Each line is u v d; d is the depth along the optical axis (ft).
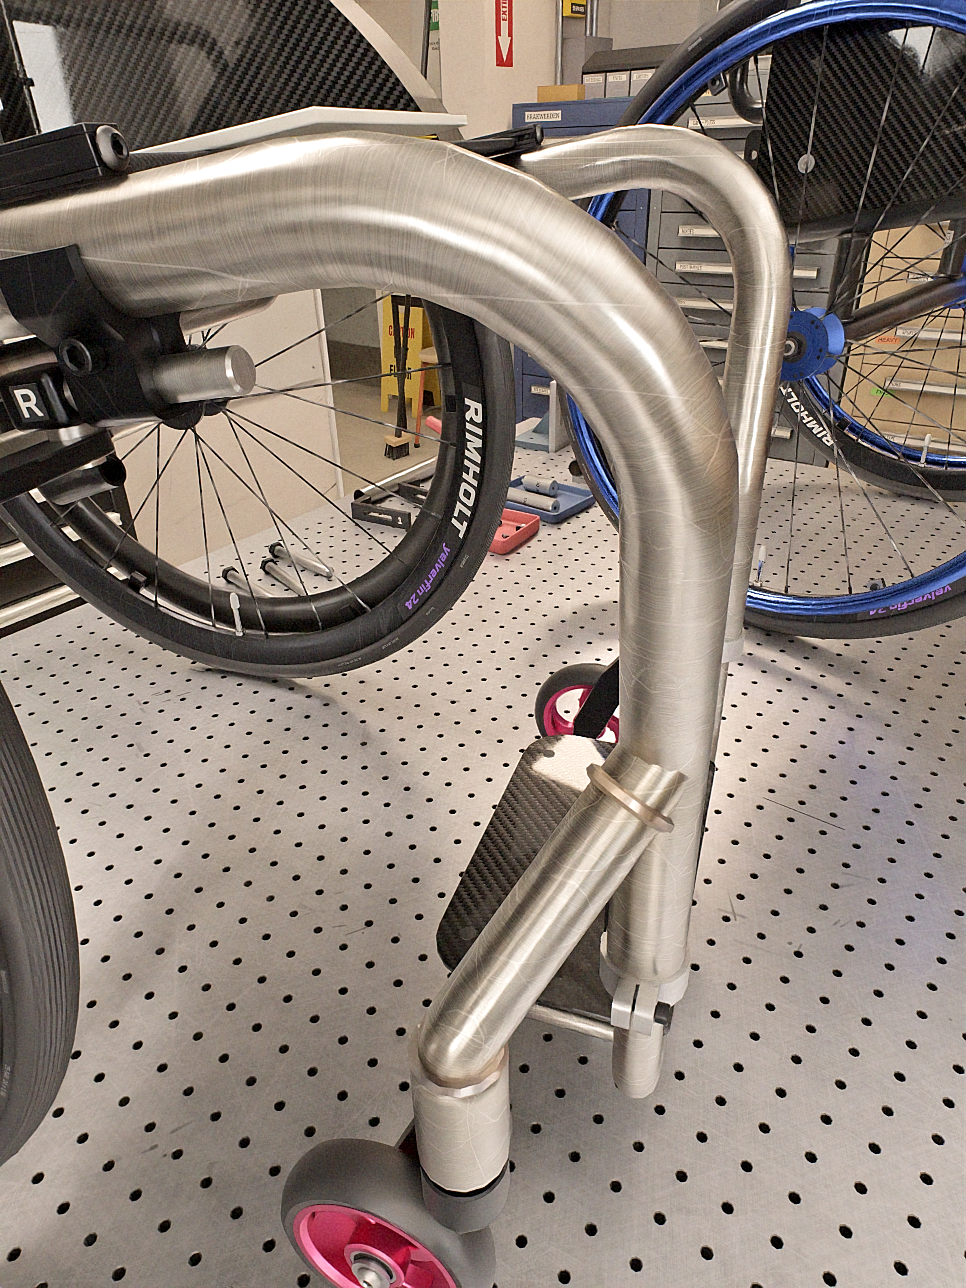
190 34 1.881
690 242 9.818
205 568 3.723
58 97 2.044
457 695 2.822
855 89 2.536
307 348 9.097
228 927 2.014
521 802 1.852
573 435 3.390
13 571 5.615
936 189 2.495
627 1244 1.430
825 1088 1.648
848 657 2.965
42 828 0.879
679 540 0.731
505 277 0.614
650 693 0.874
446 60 10.350
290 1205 1.266
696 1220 1.459
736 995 1.823
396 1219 1.183
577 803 0.992
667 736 0.913
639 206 9.993
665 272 10.125
